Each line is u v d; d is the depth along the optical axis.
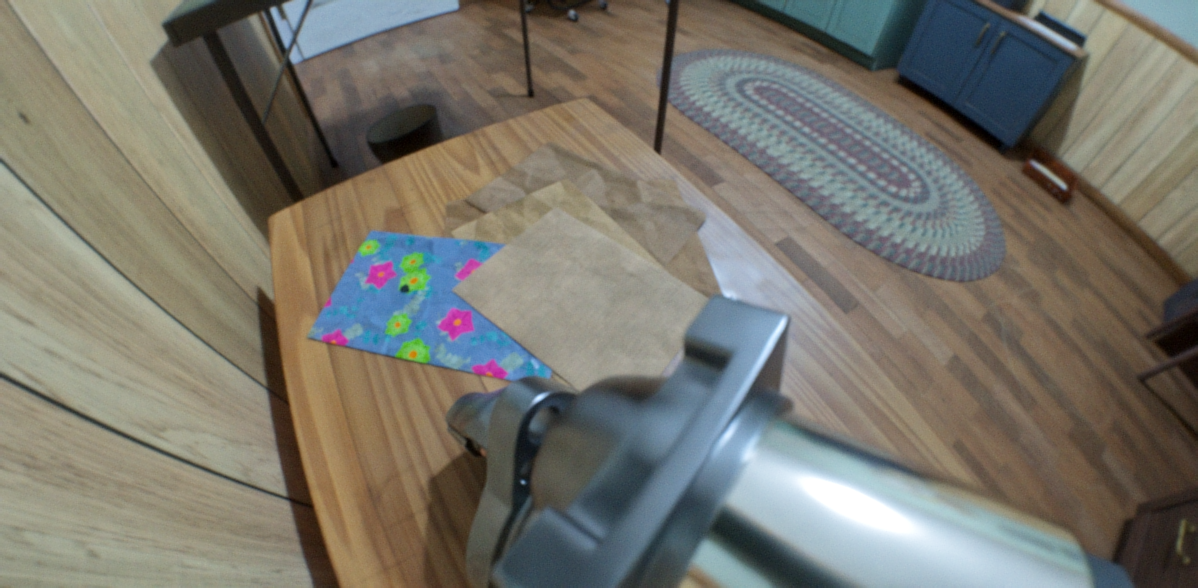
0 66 0.116
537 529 0.064
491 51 1.812
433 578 0.240
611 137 0.514
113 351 0.184
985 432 0.810
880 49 1.855
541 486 0.090
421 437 0.294
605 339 0.344
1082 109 1.364
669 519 0.063
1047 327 1.001
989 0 1.315
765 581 0.056
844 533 0.056
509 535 0.153
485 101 1.511
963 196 1.341
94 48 0.213
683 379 0.088
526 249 0.393
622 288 0.372
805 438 0.073
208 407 0.269
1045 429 0.809
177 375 0.244
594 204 0.434
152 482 0.177
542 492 0.089
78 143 0.187
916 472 0.064
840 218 1.194
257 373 0.379
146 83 0.298
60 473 0.117
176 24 0.304
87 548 0.115
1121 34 1.050
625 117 1.455
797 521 0.059
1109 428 0.802
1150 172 1.185
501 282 0.371
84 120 0.196
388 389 0.313
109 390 0.170
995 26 1.316
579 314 0.355
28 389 0.115
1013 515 0.052
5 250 0.116
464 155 0.487
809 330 0.359
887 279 1.068
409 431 0.296
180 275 0.294
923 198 1.301
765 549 0.058
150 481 0.176
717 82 1.669
